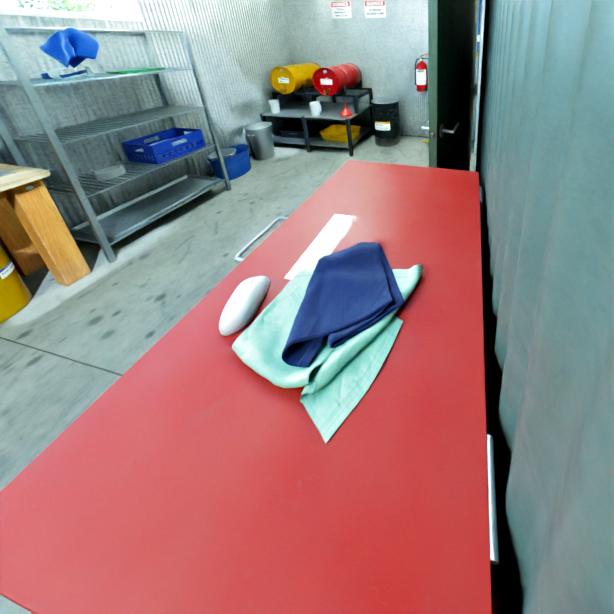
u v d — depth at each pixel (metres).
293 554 0.240
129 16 1.850
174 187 2.095
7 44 1.150
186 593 0.223
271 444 0.305
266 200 2.124
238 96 2.750
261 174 2.533
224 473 0.285
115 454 0.298
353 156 2.925
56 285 1.389
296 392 0.350
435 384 0.358
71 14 1.584
